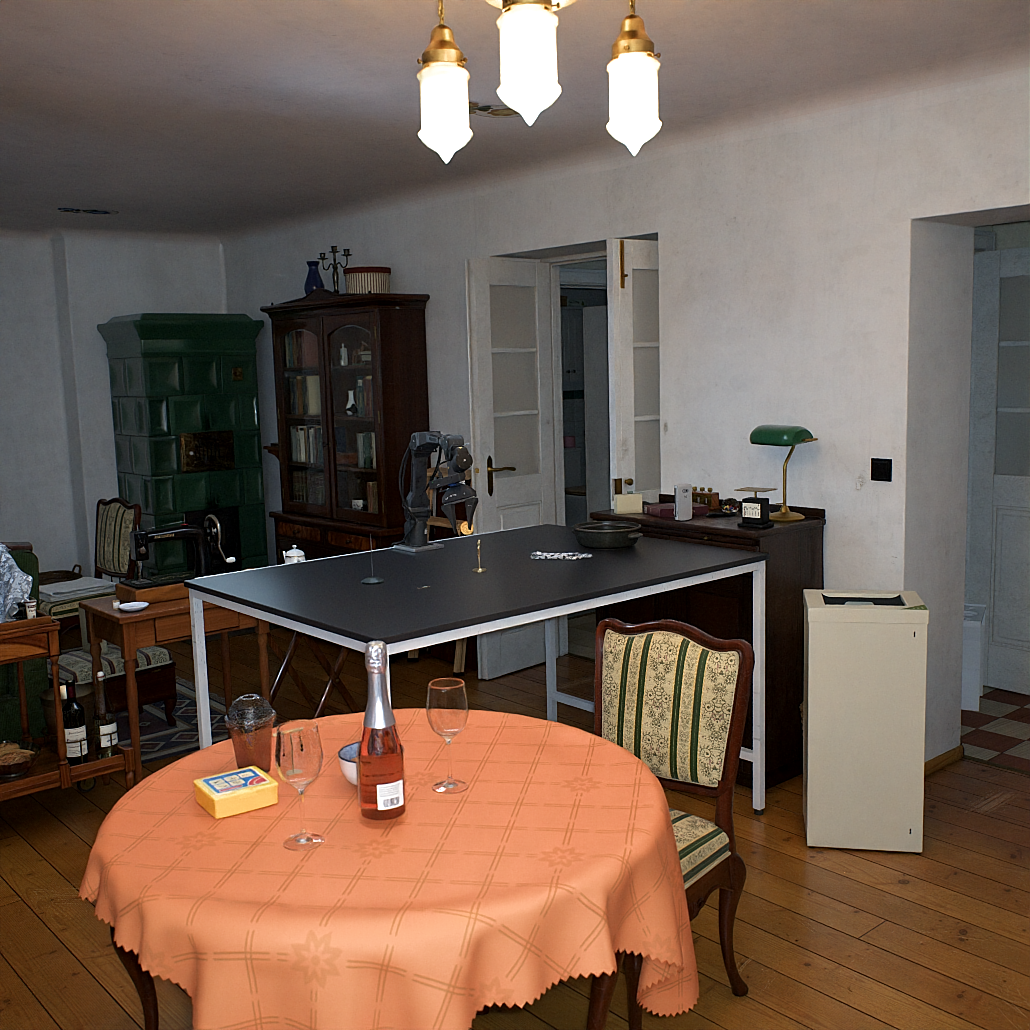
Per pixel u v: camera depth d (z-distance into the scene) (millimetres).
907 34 3163
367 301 5671
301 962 1576
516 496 5559
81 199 5712
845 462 4050
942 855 3471
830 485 4109
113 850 1876
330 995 1570
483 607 3011
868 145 3845
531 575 3442
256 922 1616
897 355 3849
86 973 2930
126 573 5709
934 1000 2699
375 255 6162
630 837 1864
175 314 6780
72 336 6927
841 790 3499
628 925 1842
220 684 5592
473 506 3534
